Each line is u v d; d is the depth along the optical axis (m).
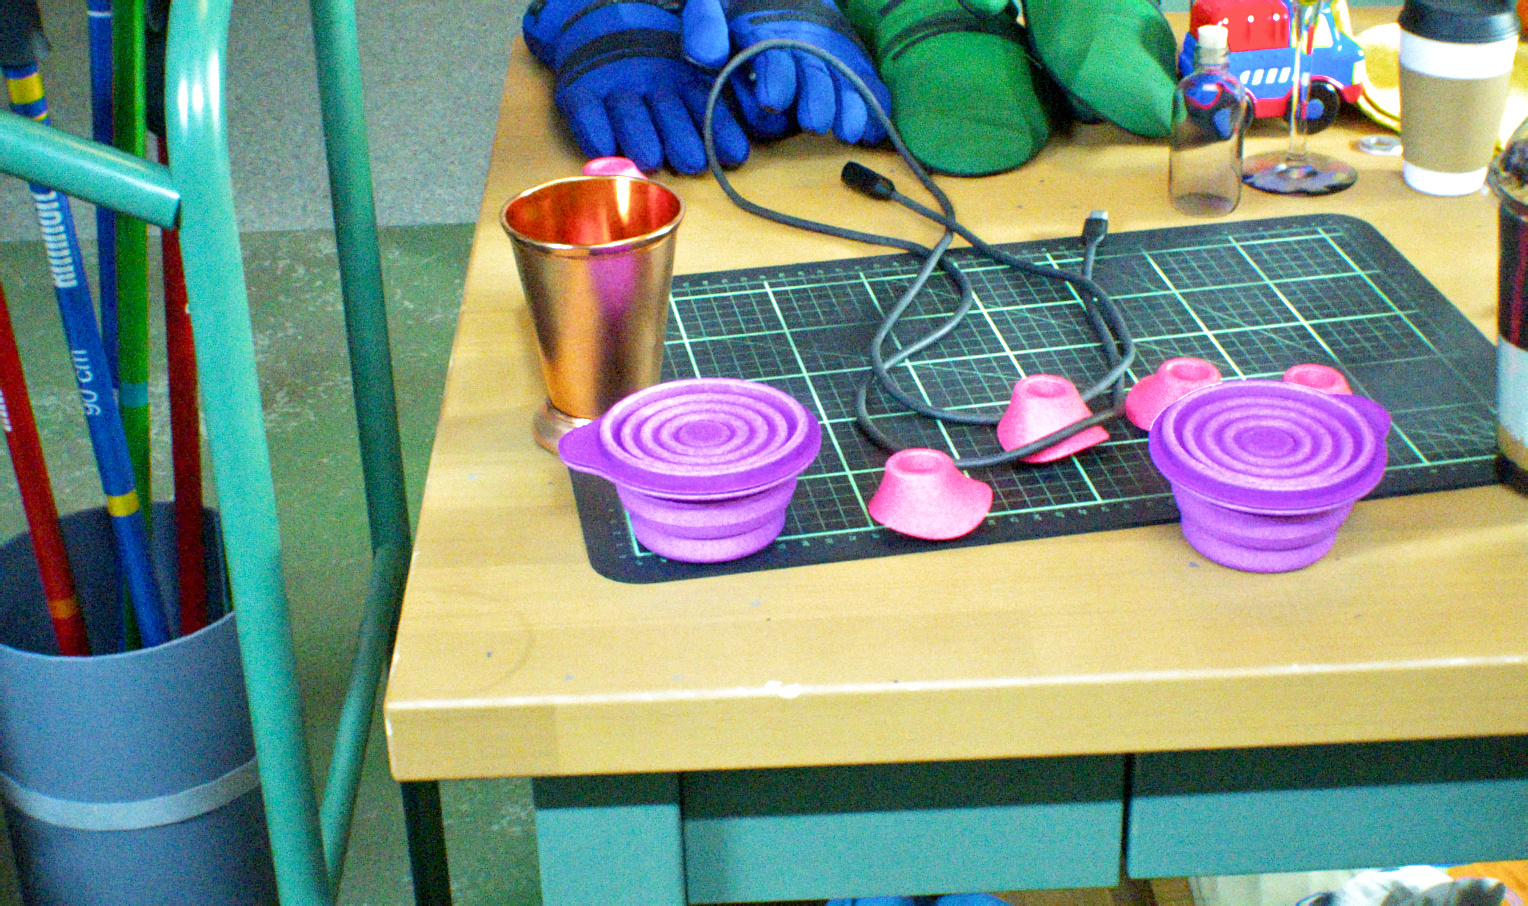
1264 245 1.299
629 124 1.409
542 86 1.557
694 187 1.400
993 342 1.204
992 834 1.055
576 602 1.006
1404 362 1.172
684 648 0.973
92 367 1.164
